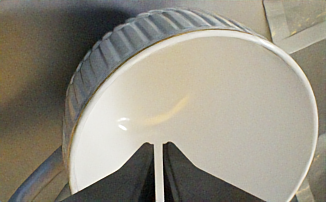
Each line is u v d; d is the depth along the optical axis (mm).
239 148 281
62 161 262
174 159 156
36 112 283
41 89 279
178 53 281
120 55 215
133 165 152
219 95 288
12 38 266
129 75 279
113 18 275
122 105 284
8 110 278
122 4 274
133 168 150
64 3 266
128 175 144
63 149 228
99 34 276
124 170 148
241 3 290
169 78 286
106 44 229
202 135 292
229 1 288
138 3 275
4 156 287
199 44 278
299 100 245
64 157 227
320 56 314
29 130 285
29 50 270
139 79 282
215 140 288
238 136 283
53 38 271
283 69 243
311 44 310
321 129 333
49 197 302
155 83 285
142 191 137
